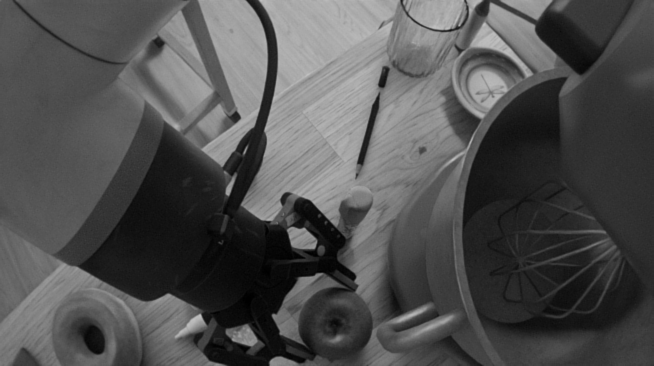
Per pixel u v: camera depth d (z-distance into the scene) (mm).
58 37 129
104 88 174
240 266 254
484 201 377
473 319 204
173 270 213
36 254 1233
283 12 1504
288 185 420
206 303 256
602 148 108
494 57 454
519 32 1562
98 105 174
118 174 181
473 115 427
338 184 424
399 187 427
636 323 277
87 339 368
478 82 453
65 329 336
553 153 350
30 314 367
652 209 101
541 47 1555
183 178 213
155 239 201
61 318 337
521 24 1574
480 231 375
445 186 295
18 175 149
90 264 195
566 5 116
